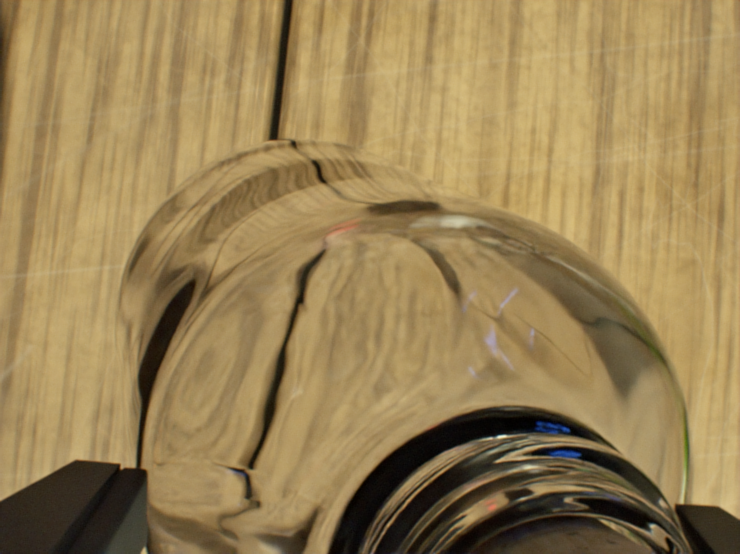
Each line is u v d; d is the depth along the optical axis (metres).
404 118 0.245
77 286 0.238
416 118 0.245
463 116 0.246
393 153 0.244
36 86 0.243
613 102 0.247
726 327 0.242
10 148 0.241
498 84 0.247
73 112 0.242
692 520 0.094
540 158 0.245
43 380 0.235
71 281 0.238
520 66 0.248
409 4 0.249
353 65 0.246
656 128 0.247
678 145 0.247
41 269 0.238
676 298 0.242
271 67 0.246
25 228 0.239
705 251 0.244
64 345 0.236
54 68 0.244
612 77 0.248
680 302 0.242
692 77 0.249
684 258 0.243
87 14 0.246
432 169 0.244
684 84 0.249
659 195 0.245
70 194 0.240
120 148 0.242
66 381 0.235
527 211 0.243
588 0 0.250
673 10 0.251
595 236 0.243
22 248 0.238
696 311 0.242
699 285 0.243
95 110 0.243
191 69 0.245
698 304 0.242
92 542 0.082
